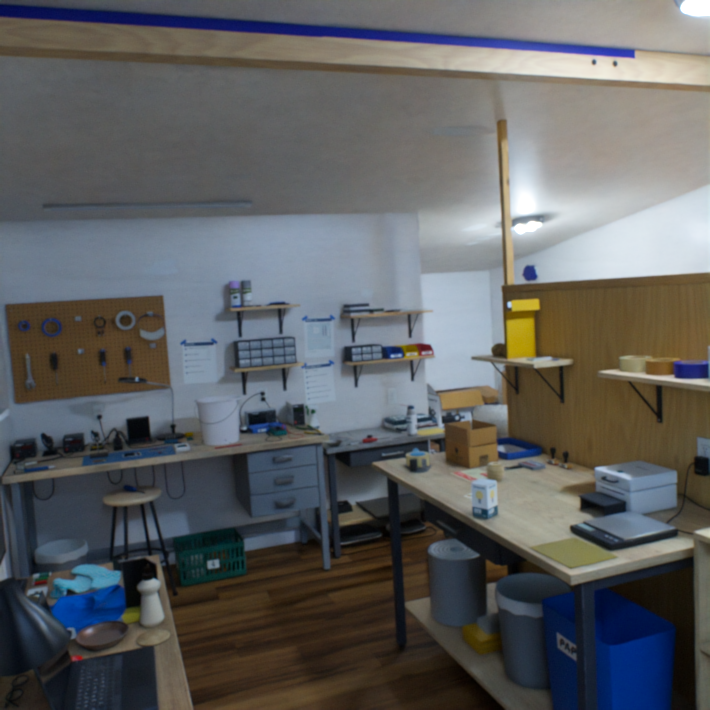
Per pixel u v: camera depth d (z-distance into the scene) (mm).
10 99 2621
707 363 2210
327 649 3352
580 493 2610
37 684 1791
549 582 2745
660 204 5614
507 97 3126
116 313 4371
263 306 4481
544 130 3610
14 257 4179
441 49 2467
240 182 3922
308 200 4435
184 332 4539
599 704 2151
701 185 5151
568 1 2247
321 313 4844
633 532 2093
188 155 3414
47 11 2038
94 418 4377
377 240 4953
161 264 4466
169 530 4575
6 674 1269
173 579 4095
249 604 3906
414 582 4068
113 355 4378
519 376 3401
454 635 3008
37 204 3910
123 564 2191
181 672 1810
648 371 2375
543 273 7195
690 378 2217
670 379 2241
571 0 2240
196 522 4632
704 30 2584
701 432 2368
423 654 3251
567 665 2291
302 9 2187
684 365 2226
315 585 4111
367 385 4988
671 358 2405
